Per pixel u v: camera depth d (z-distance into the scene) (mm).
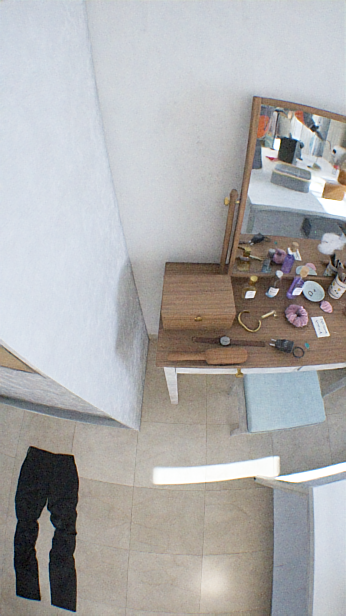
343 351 737
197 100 510
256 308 861
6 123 224
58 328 436
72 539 828
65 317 466
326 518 438
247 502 987
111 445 1206
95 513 949
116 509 974
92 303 616
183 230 887
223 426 1271
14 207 283
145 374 1480
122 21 333
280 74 422
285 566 600
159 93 497
